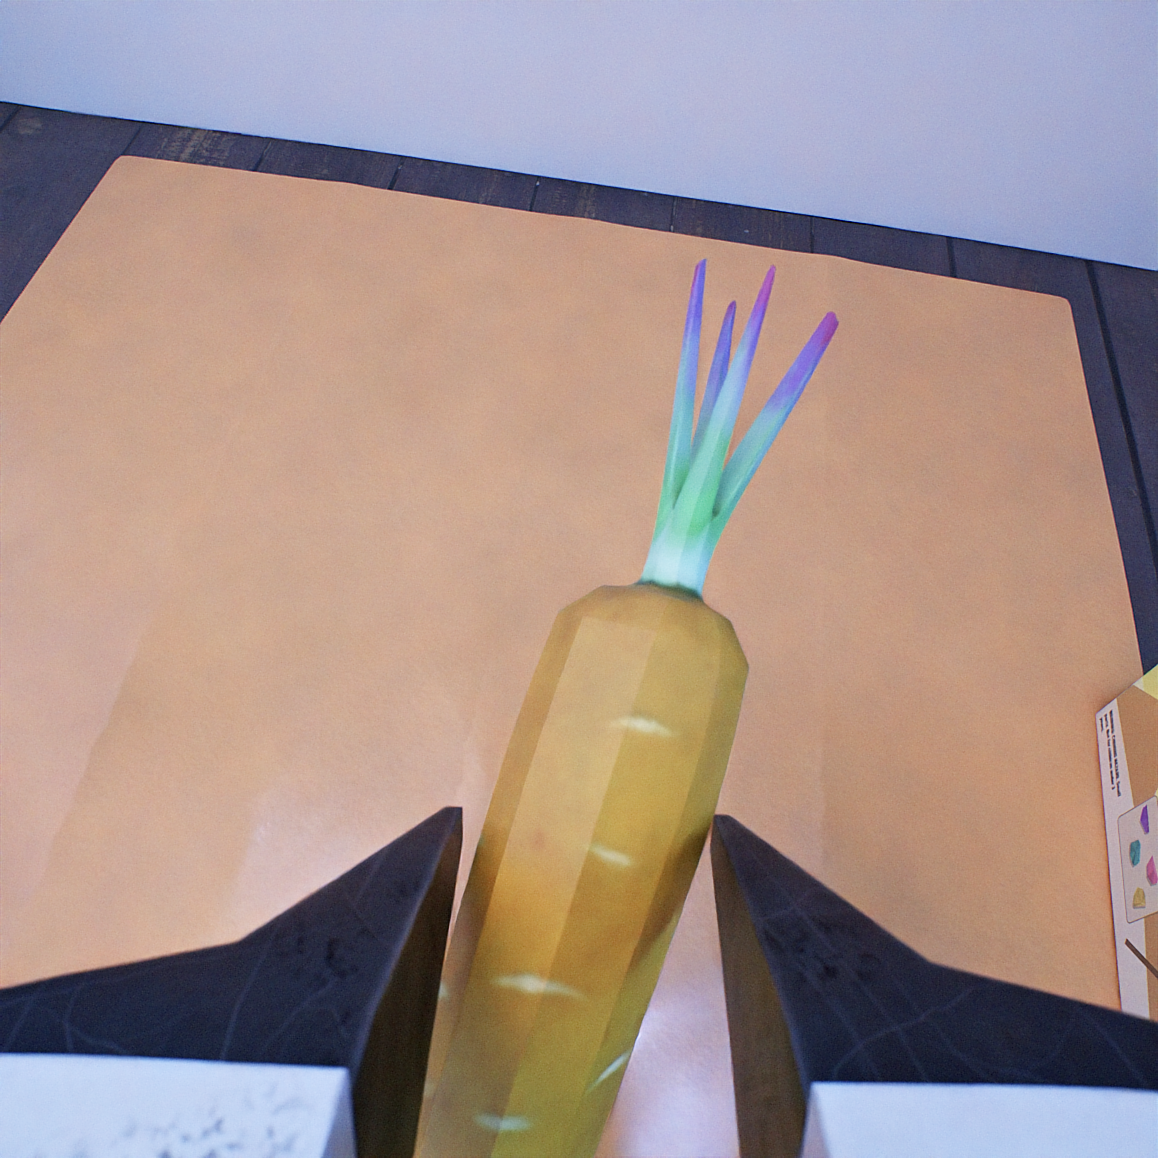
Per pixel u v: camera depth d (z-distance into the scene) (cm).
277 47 51.3
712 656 12.4
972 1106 7.2
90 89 55.1
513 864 12.1
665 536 13.3
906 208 54.1
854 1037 8.1
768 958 9.4
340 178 54.6
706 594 40.8
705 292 51.2
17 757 35.0
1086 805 36.6
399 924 9.9
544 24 48.3
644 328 49.4
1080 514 44.5
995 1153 6.8
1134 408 48.7
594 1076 12.0
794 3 45.6
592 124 52.6
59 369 45.4
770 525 43.0
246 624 38.6
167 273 49.4
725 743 12.9
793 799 36.0
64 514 40.9
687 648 12.2
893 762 37.1
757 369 48.3
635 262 52.2
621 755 11.8
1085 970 33.3
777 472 44.7
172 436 43.6
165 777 35.0
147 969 8.8
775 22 46.5
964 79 47.4
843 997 8.7
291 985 8.7
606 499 43.2
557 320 49.2
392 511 42.1
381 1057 8.6
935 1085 7.3
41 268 49.0
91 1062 7.4
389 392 45.9
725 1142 29.8
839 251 53.9
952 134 50.0
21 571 39.2
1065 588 42.2
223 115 55.4
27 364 45.4
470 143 54.7
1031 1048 8.0
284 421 44.5
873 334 50.2
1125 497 45.4
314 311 48.5
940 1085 7.3
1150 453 47.1
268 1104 7.1
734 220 54.8
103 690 36.6
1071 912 34.4
